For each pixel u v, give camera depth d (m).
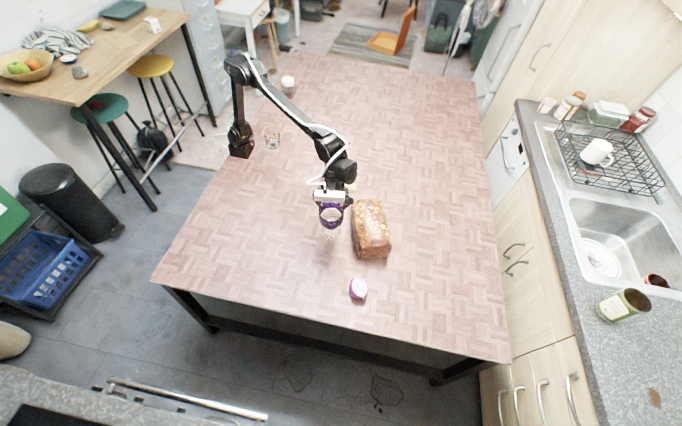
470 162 1.585
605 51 1.425
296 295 1.089
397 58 3.716
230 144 1.442
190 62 2.372
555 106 1.629
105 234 1.941
